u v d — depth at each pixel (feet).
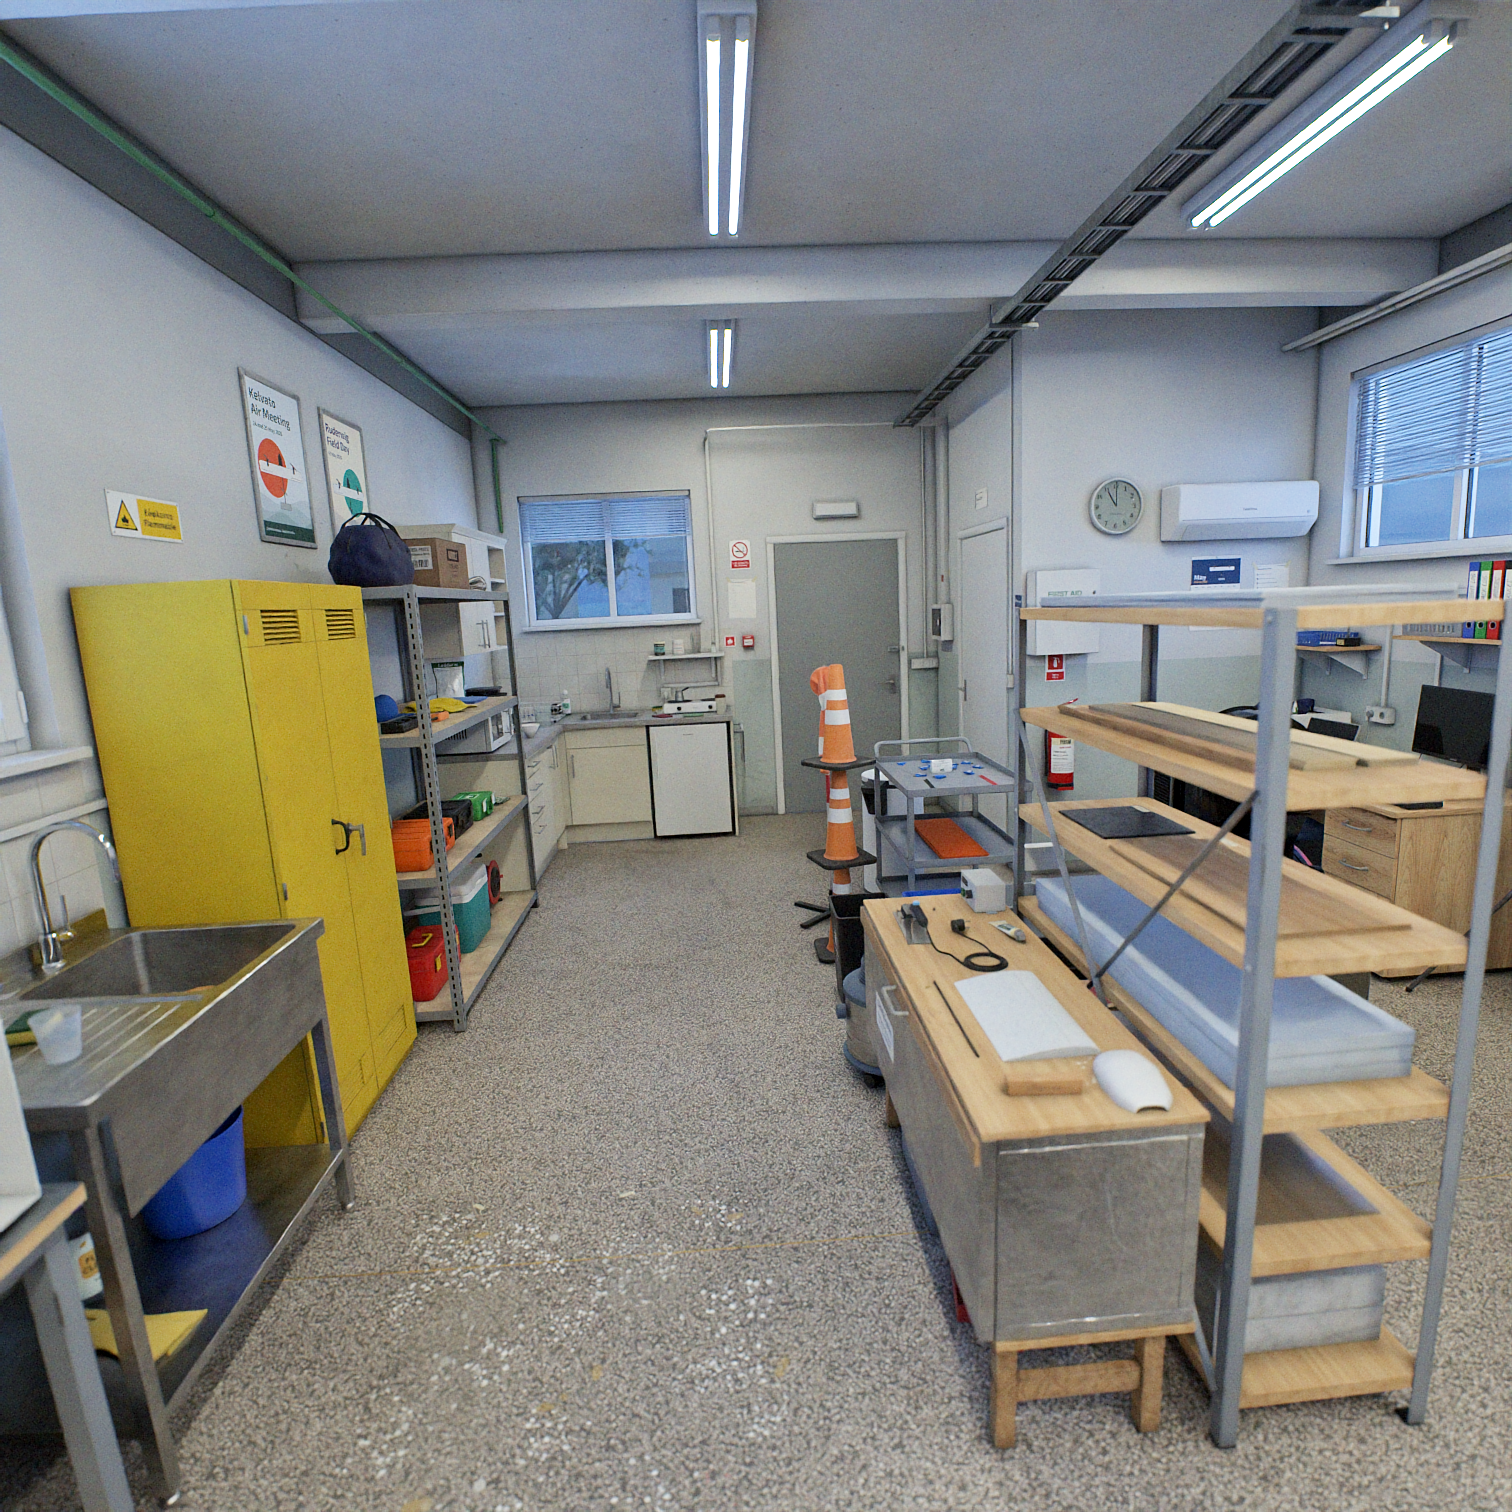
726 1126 8.956
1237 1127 4.942
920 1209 7.586
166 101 7.836
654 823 21.924
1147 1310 5.074
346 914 9.058
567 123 8.633
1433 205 11.273
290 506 11.347
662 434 20.512
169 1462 5.154
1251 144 9.577
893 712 22.018
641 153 9.289
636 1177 8.201
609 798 20.052
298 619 8.367
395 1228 7.625
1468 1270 6.533
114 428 7.990
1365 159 9.980
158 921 7.788
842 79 8.109
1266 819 4.549
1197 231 11.941
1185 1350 5.669
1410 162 10.072
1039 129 9.136
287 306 11.445
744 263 11.937
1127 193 8.525
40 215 7.140
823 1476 5.253
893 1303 6.567
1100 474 15.297
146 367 8.496
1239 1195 4.951
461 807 13.009
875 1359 6.077
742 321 15.041
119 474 8.035
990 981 6.546
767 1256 7.116
